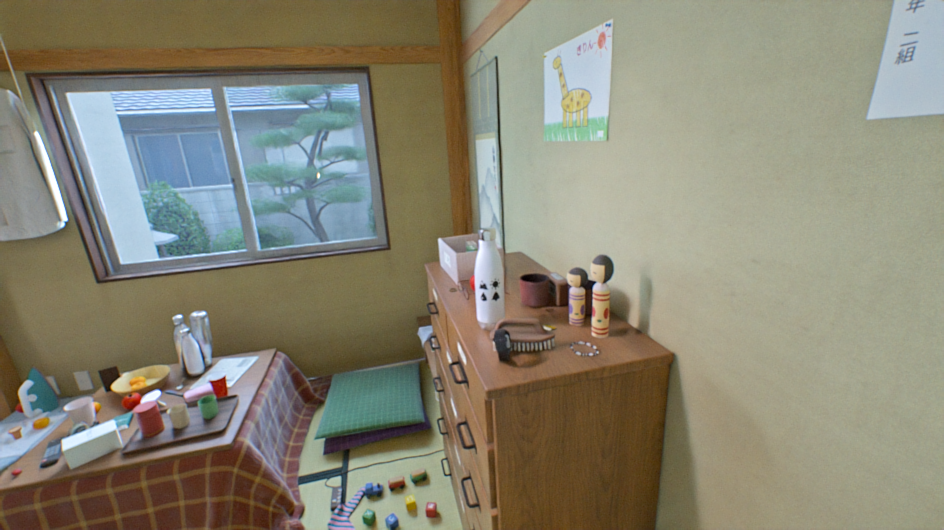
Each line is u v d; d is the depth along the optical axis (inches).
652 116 32.46
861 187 19.11
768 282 24.37
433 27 90.05
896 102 17.29
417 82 92.26
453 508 64.74
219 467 59.44
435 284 53.17
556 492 34.41
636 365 32.39
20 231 79.24
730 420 28.51
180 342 79.92
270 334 99.41
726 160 26.20
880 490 19.90
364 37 87.34
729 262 26.95
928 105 16.38
